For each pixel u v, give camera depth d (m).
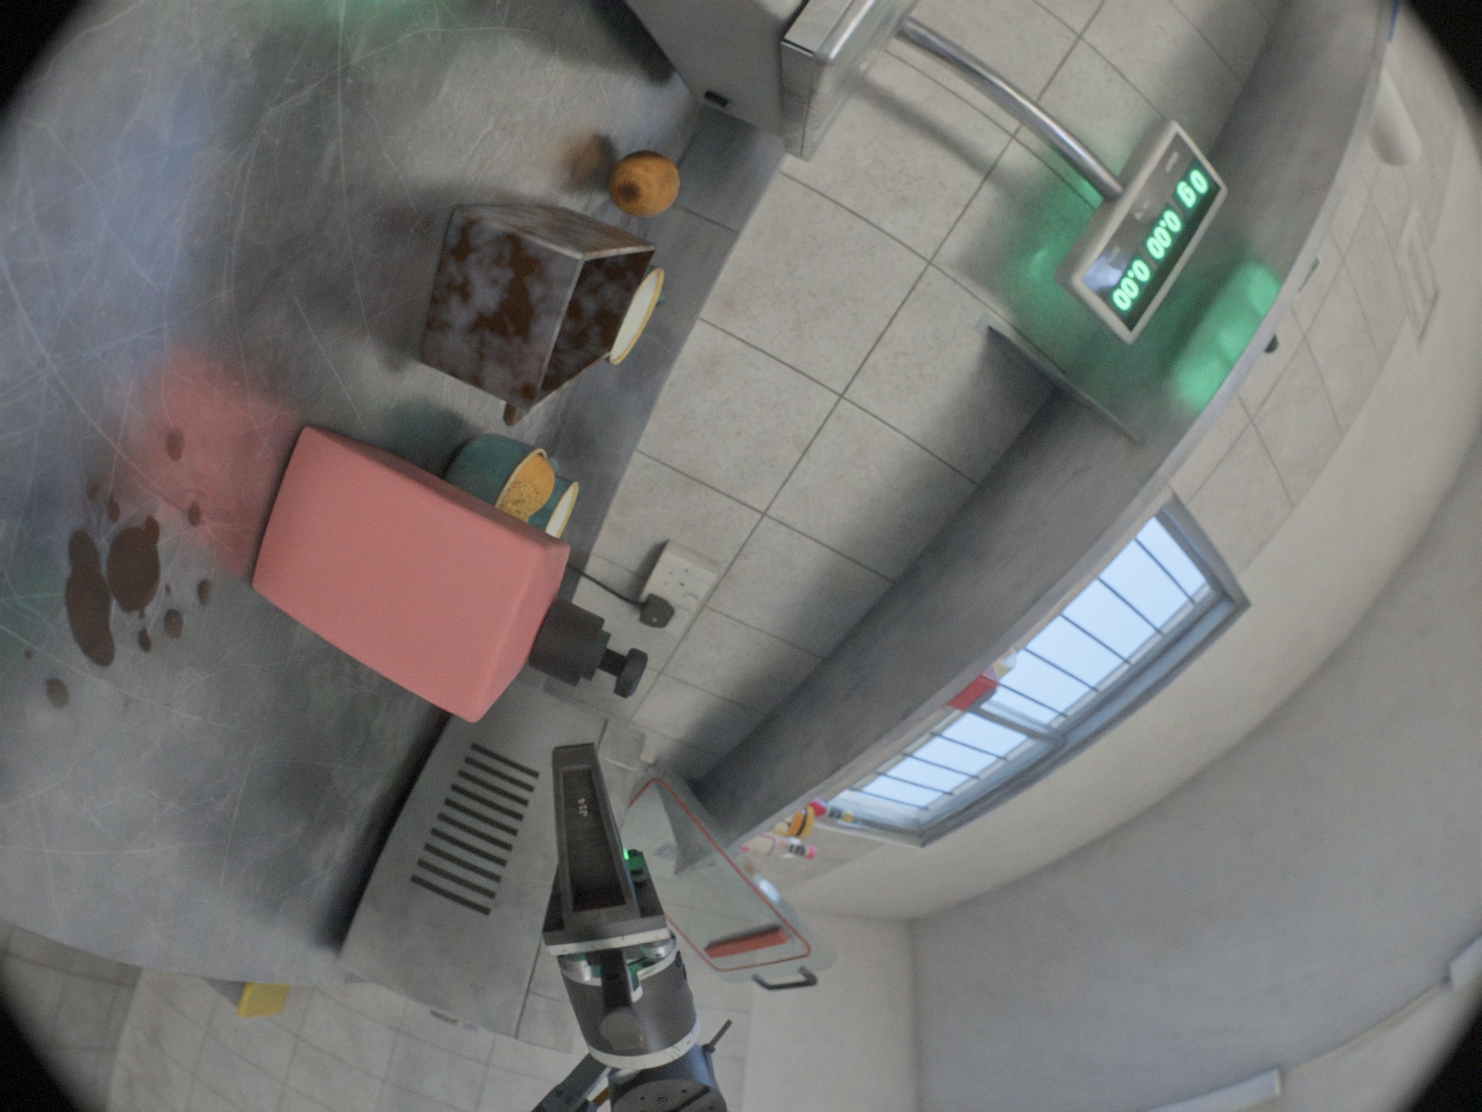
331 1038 0.615
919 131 0.386
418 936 0.349
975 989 1.392
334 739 0.265
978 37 0.298
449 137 0.130
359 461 0.152
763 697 0.924
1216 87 0.225
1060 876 1.407
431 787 0.485
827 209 0.454
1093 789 1.120
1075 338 0.496
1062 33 0.264
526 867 0.478
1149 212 0.289
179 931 0.078
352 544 0.152
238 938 0.131
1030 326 0.499
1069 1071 0.800
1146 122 0.304
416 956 0.331
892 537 0.695
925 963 1.704
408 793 0.509
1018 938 1.394
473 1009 0.319
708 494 0.681
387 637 0.157
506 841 0.489
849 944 1.736
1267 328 0.243
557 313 0.197
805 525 0.696
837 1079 1.196
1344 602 0.653
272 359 0.112
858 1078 1.216
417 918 0.364
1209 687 0.850
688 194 0.438
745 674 0.889
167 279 0.052
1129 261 0.324
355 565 0.153
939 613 0.598
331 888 0.290
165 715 0.093
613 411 0.596
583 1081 0.128
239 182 0.058
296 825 0.218
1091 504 0.419
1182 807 1.097
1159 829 1.137
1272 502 0.561
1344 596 0.643
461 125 0.131
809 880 1.554
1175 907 0.911
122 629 0.069
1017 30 0.279
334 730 0.262
